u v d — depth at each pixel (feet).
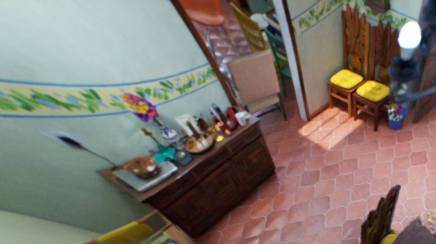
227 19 17.296
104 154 7.373
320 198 10.544
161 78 7.279
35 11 6.390
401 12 9.234
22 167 7.066
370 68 11.642
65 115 6.864
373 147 11.890
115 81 6.932
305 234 9.769
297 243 9.591
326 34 10.449
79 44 6.616
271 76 10.265
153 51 7.066
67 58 6.615
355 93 11.466
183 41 7.305
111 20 6.699
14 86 6.563
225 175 8.892
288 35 9.267
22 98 6.636
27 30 6.412
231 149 8.487
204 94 8.072
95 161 7.373
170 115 7.723
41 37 6.468
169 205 7.773
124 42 6.830
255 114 13.128
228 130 8.341
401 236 6.832
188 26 7.253
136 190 7.165
